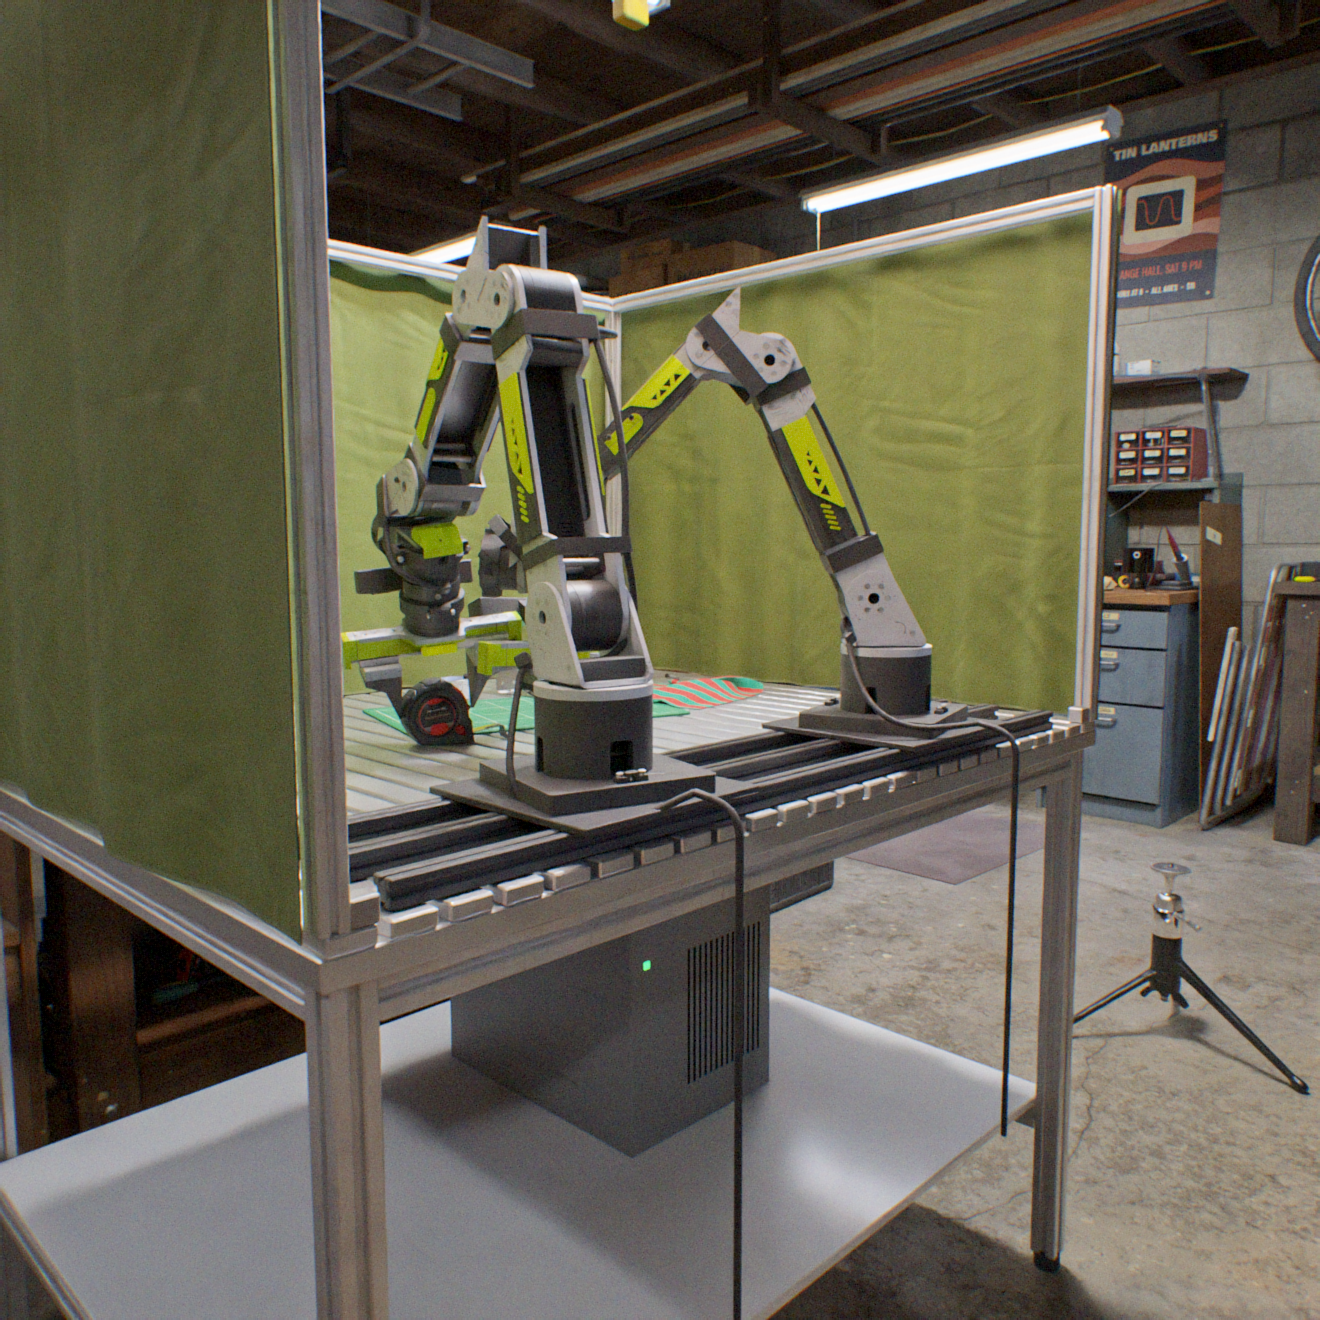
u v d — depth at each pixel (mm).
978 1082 1421
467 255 6653
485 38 3777
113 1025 1598
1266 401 3760
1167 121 3905
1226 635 3734
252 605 616
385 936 646
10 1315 1273
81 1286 1038
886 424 1515
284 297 577
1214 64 3924
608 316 1854
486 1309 1005
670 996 1274
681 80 4128
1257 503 3800
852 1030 1573
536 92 4046
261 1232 1118
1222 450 3864
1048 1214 1385
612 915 790
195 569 666
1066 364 1336
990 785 1172
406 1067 1467
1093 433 1294
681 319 1781
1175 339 3945
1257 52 3827
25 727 921
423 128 4409
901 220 4674
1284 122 3656
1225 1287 1365
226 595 642
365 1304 664
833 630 1624
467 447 1064
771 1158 1248
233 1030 1742
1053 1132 1371
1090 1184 1583
